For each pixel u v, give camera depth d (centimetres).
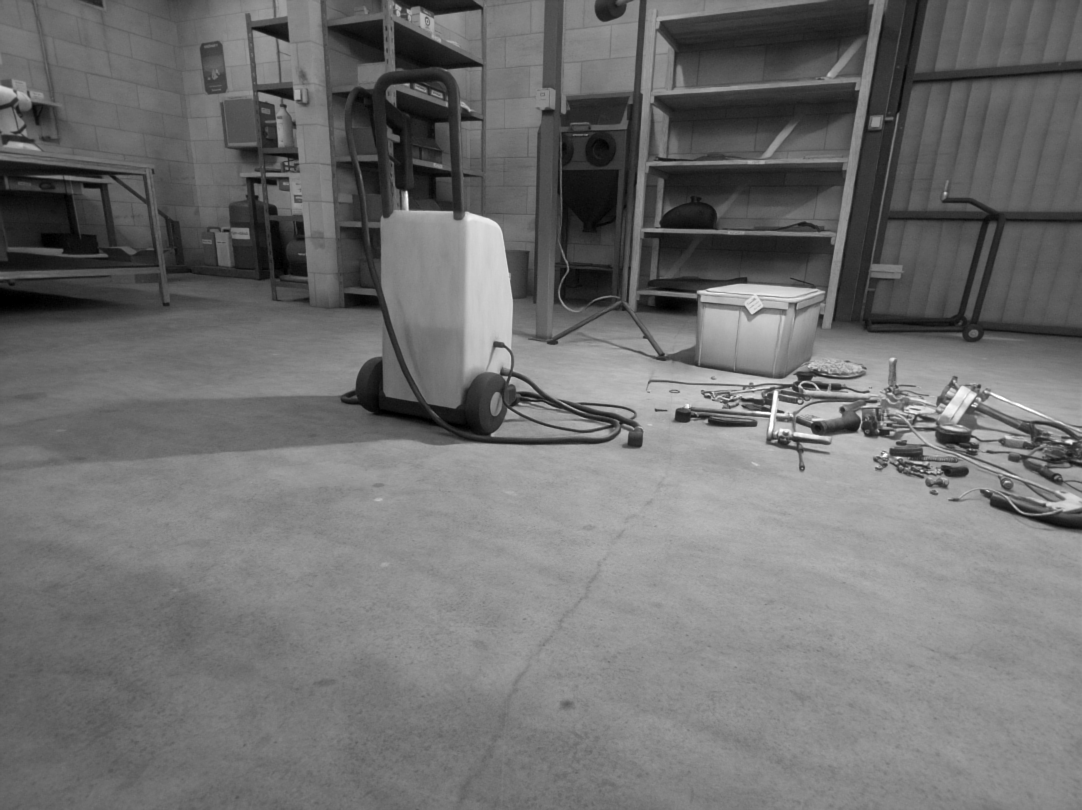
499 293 153.2
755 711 64.2
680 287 380.9
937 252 359.8
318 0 323.8
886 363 251.3
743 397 186.3
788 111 371.3
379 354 236.4
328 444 137.8
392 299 147.9
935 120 346.8
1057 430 166.8
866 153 351.0
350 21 320.0
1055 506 114.9
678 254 418.6
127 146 541.5
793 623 79.1
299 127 339.1
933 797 55.2
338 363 218.7
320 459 128.8
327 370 207.6
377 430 148.3
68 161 295.6
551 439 142.1
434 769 56.1
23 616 75.9
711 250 408.8
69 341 240.8
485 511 107.5
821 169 358.4
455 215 135.9
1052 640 77.8
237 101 529.8
